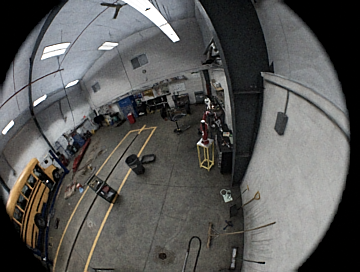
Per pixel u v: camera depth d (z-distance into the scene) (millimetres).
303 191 317
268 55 624
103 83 8332
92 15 1264
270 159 955
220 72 2996
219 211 1985
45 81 2981
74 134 8281
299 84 308
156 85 7592
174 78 6984
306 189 287
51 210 2454
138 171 3494
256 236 849
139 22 3590
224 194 2279
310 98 237
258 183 1254
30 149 3404
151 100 8835
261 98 966
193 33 4578
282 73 549
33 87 2065
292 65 347
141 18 3157
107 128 10296
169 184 3037
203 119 2444
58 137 6632
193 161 3504
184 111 7342
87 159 5985
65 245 1203
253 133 1388
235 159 1826
